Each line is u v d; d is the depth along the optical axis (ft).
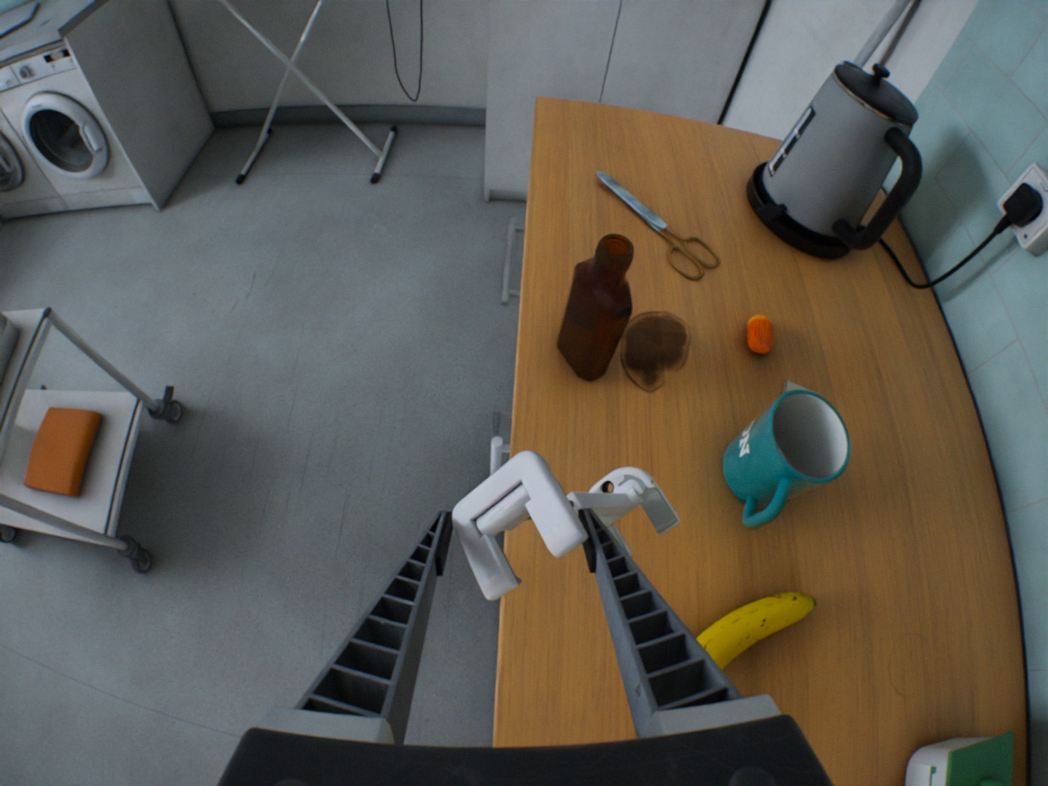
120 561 3.653
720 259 1.863
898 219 2.243
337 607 3.787
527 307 1.664
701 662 0.315
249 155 6.222
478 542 0.543
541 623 1.218
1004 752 0.859
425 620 0.411
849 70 1.450
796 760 0.169
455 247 5.632
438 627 3.807
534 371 1.555
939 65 1.731
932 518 1.433
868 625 1.255
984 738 0.933
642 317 1.690
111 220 5.524
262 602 3.716
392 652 0.327
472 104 6.482
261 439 4.378
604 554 0.497
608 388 1.551
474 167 6.326
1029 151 1.306
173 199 5.749
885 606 1.284
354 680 0.302
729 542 1.356
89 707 2.968
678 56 4.049
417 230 5.712
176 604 3.580
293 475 4.260
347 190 5.961
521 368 1.556
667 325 1.682
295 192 5.897
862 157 1.534
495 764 0.183
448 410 4.701
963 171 1.710
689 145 2.212
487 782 0.173
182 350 4.716
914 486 1.485
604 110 2.278
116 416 3.639
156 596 3.577
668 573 1.304
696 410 1.544
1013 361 1.490
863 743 1.083
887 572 1.336
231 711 3.249
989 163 1.542
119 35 3.877
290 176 6.038
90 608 3.393
